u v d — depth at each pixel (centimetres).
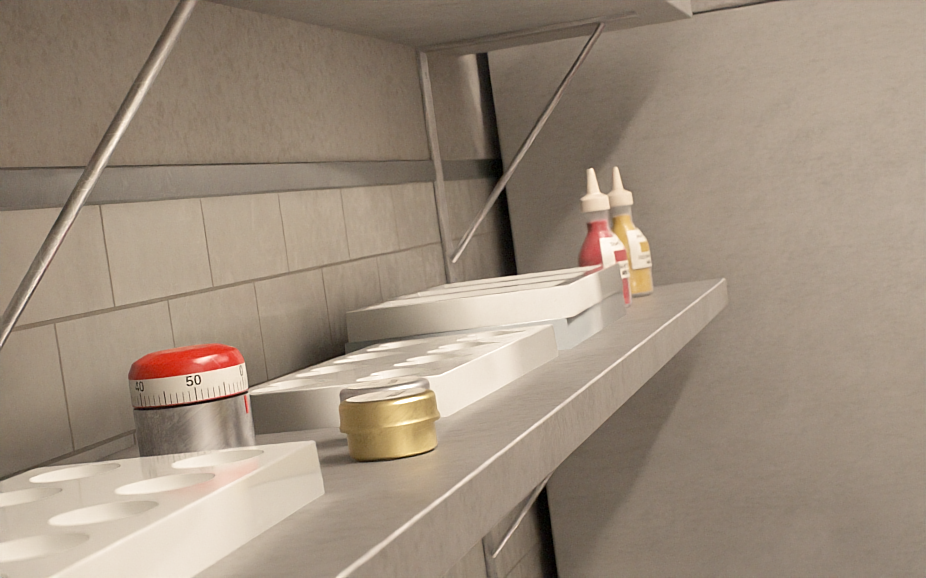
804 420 188.1
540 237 194.5
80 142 98.1
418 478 72.4
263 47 129.3
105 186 99.5
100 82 101.6
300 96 136.2
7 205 88.4
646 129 189.8
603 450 194.9
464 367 97.3
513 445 79.5
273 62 131.0
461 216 182.0
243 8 125.1
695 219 189.3
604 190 191.9
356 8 134.1
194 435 84.5
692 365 191.0
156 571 55.0
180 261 109.8
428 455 78.9
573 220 193.2
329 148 141.7
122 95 104.3
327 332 135.8
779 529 190.0
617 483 194.8
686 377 191.3
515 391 100.7
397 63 164.8
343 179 142.9
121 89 104.3
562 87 168.6
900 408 185.0
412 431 79.0
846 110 183.5
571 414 93.5
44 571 49.5
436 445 80.5
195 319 111.0
